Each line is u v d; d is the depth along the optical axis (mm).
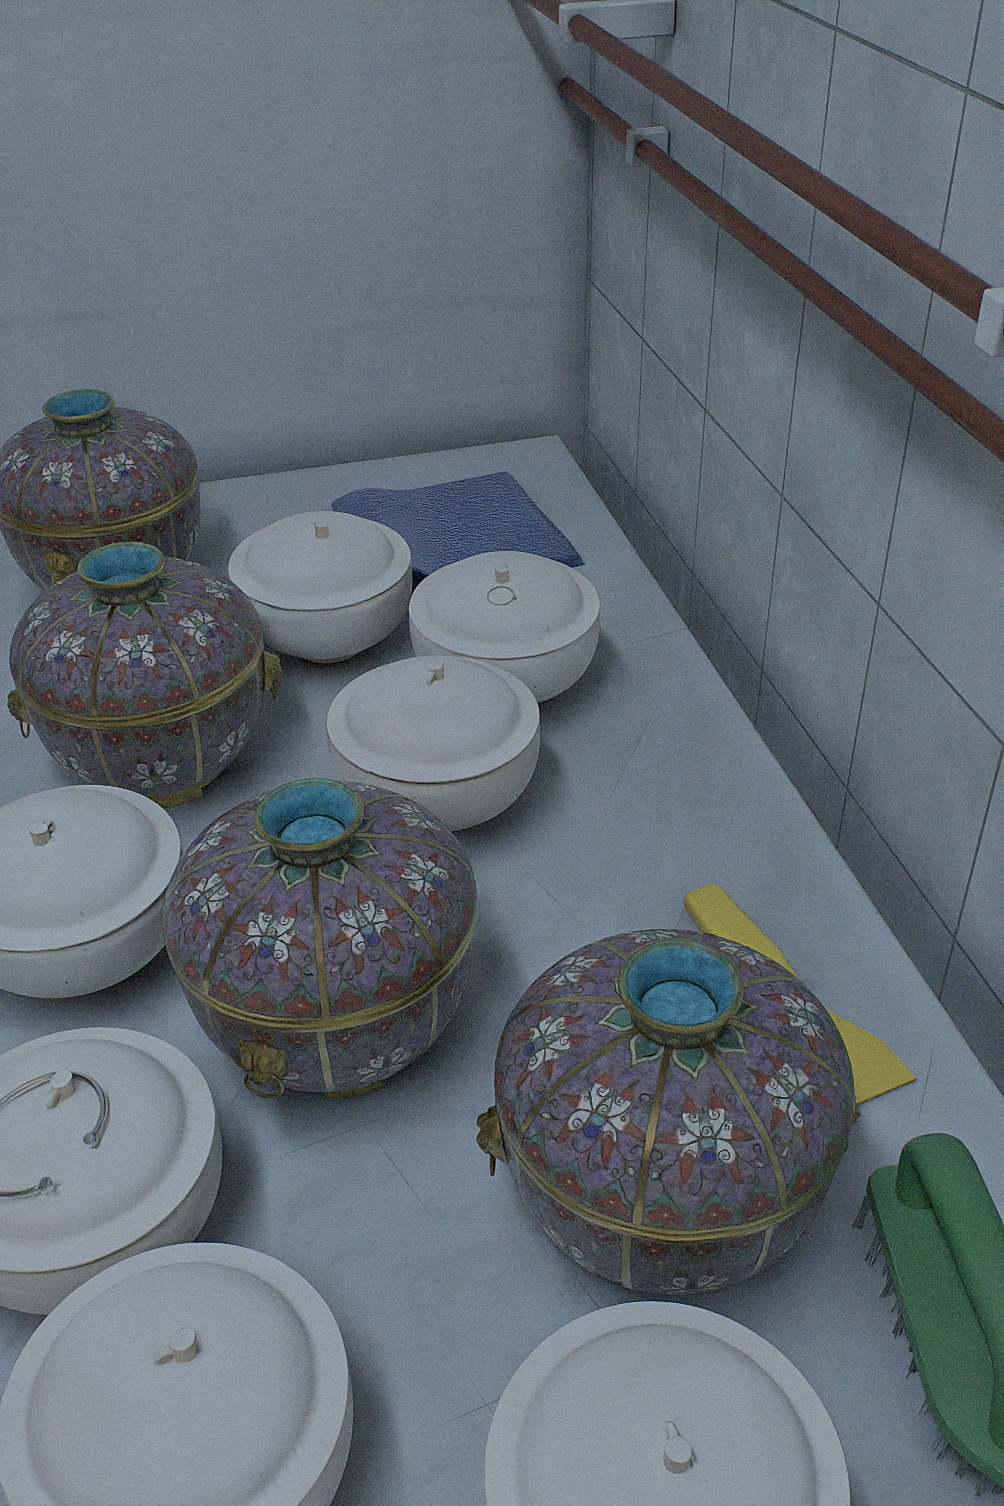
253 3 1149
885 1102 774
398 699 904
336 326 1327
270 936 691
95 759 918
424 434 1416
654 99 1110
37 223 1206
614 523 1284
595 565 1227
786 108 896
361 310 1324
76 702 888
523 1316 679
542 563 1038
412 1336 672
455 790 881
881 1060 793
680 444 1187
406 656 1122
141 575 936
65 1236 624
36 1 1109
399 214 1280
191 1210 653
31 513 1084
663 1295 687
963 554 783
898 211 787
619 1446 528
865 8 784
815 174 711
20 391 1287
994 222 702
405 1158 751
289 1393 557
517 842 946
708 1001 637
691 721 1048
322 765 1015
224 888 711
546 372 1409
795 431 965
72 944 771
